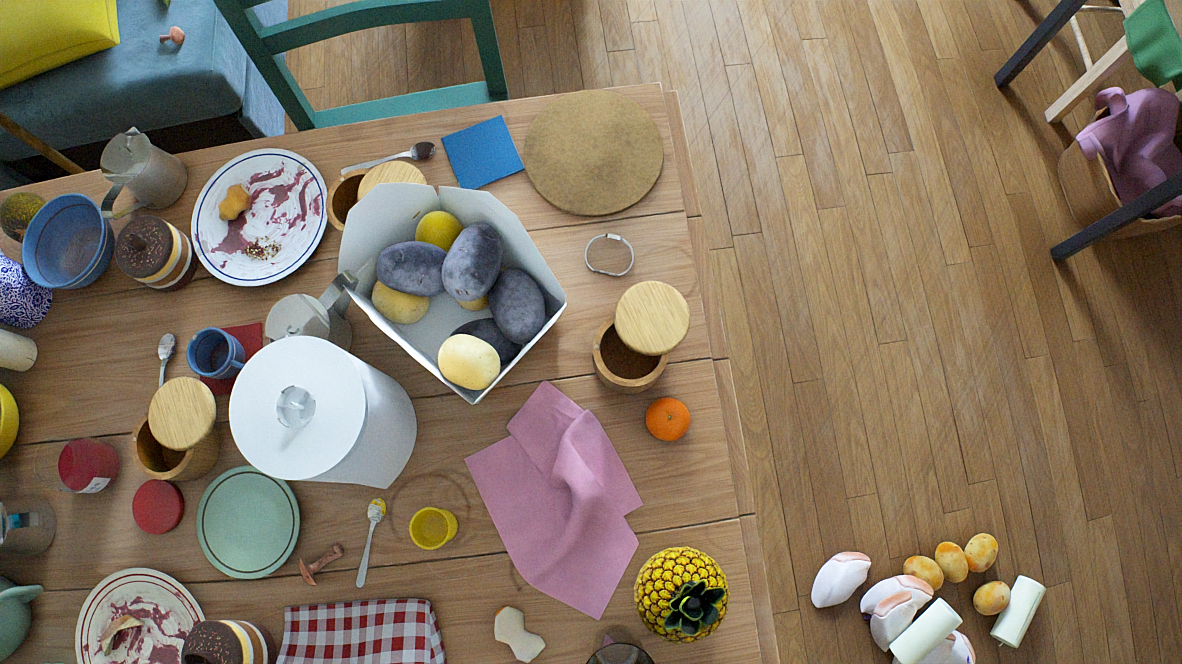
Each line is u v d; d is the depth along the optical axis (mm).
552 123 974
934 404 1641
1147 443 1614
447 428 883
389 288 859
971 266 1725
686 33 1883
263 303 921
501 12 1898
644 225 949
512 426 874
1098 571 1539
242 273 913
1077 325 1689
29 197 883
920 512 1579
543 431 878
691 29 1886
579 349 908
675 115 1019
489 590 835
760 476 1601
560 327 915
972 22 1907
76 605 820
